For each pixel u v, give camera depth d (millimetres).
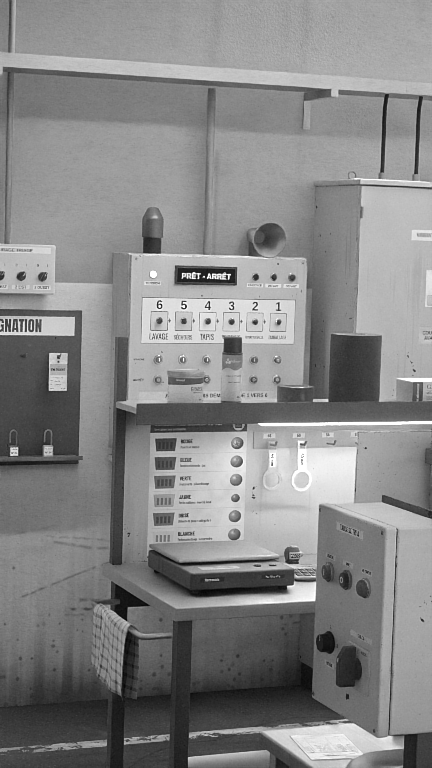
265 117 6599
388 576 2392
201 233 6544
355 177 6540
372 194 6355
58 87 6284
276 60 6595
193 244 6536
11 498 6358
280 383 6505
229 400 4831
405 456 2859
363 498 2837
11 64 5977
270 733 3211
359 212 6352
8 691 6422
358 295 6372
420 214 6438
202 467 4941
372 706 2421
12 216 6263
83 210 6361
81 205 6357
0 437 6303
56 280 6347
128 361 6272
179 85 6457
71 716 6322
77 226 6358
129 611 6574
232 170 6568
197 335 6361
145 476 4878
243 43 6538
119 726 4866
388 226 6392
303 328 6520
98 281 6408
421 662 2426
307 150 6678
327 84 6433
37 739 6022
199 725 6257
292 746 3133
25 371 6316
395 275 6422
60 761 5780
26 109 6246
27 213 6283
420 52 6822
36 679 6459
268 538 5040
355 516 2476
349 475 5121
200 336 6365
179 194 6497
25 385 6320
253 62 6560
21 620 6416
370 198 6354
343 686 2443
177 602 4379
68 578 6470
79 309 6390
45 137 6282
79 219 6359
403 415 4954
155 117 6433
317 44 6653
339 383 4944
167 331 6315
